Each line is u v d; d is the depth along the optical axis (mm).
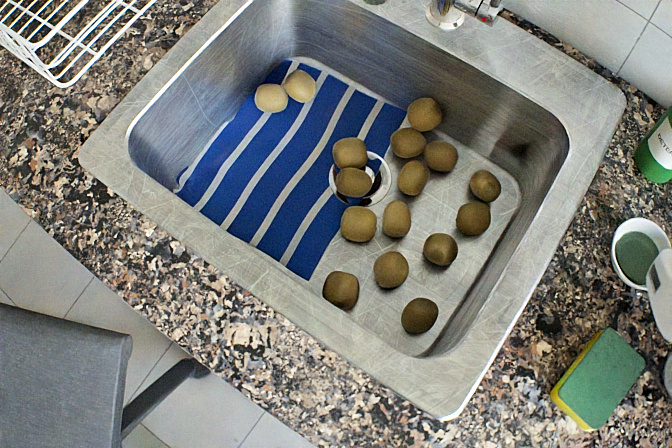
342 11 787
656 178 647
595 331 595
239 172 853
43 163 674
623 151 675
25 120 699
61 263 1545
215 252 627
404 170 805
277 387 578
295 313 602
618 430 553
